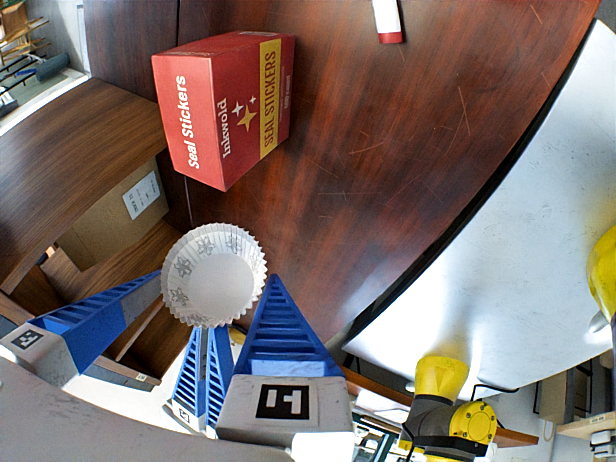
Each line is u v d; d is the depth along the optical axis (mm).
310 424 55
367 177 260
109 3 221
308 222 343
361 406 835
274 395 65
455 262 314
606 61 94
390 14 140
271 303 128
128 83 319
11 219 162
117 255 484
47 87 1627
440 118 189
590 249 197
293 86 228
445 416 332
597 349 260
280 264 444
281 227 376
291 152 282
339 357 976
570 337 282
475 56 143
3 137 214
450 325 401
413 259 302
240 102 175
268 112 214
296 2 170
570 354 302
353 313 446
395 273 332
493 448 644
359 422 900
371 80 194
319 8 168
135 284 142
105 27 255
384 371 971
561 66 110
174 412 196
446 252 311
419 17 143
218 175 196
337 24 172
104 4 224
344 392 67
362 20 162
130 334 403
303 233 363
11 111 1326
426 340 463
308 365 83
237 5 187
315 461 55
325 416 58
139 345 642
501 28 119
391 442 858
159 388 739
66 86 1686
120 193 363
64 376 67
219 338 172
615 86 100
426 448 312
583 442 582
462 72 156
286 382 71
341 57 191
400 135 215
